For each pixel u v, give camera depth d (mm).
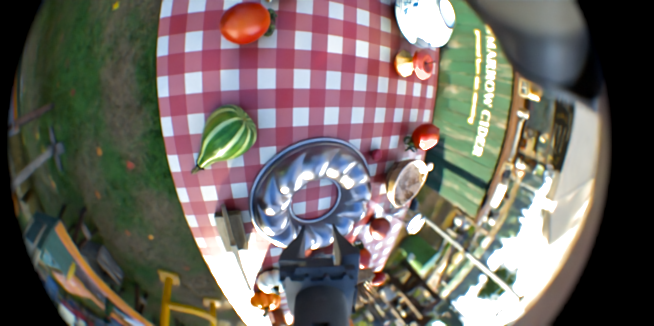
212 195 288
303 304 137
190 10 186
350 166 312
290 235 325
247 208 319
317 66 281
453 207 2967
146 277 1173
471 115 1272
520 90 786
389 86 340
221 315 1752
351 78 307
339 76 299
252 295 404
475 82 1176
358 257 179
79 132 630
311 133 315
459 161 1433
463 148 1385
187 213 280
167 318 810
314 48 270
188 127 242
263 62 252
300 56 267
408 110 379
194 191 274
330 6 253
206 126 207
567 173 810
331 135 330
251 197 307
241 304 421
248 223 330
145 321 811
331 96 306
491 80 1014
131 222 996
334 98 309
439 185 1669
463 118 1361
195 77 224
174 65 206
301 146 308
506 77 864
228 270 355
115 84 715
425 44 277
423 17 230
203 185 277
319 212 381
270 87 268
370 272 472
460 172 1421
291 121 296
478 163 1228
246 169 295
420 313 1734
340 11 261
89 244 757
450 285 3095
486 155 1146
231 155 219
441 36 247
